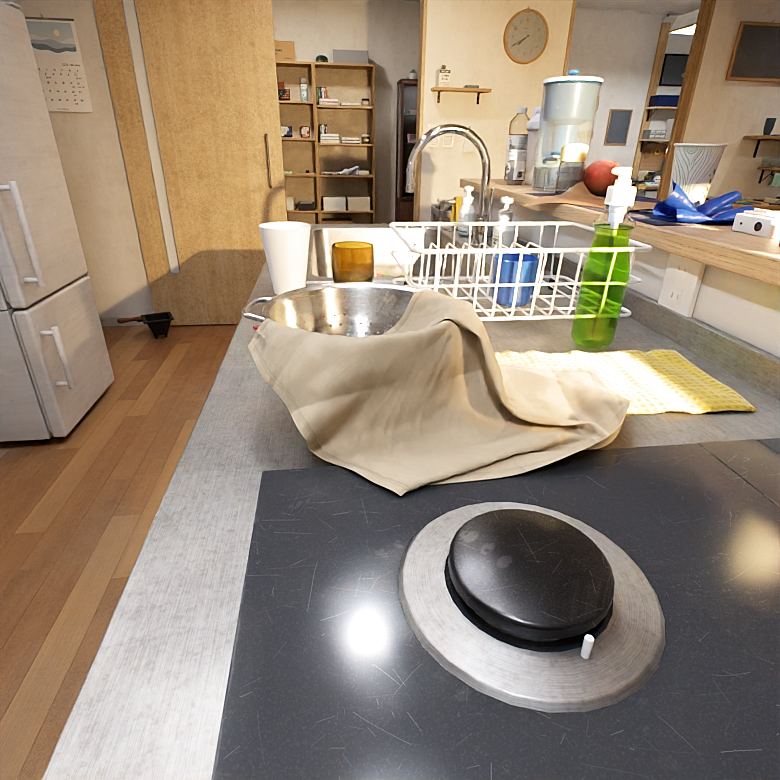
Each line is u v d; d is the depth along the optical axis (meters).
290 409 0.444
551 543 0.317
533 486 0.409
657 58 5.491
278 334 0.460
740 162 3.405
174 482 0.416
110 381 2.425
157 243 3.092
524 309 0.806
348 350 0.436
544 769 0.223
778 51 3.125
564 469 0.432
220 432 0.489
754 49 3.102
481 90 2.923
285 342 0.453
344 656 0.271
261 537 0.352
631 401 0.554
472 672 0.260
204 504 0.392
